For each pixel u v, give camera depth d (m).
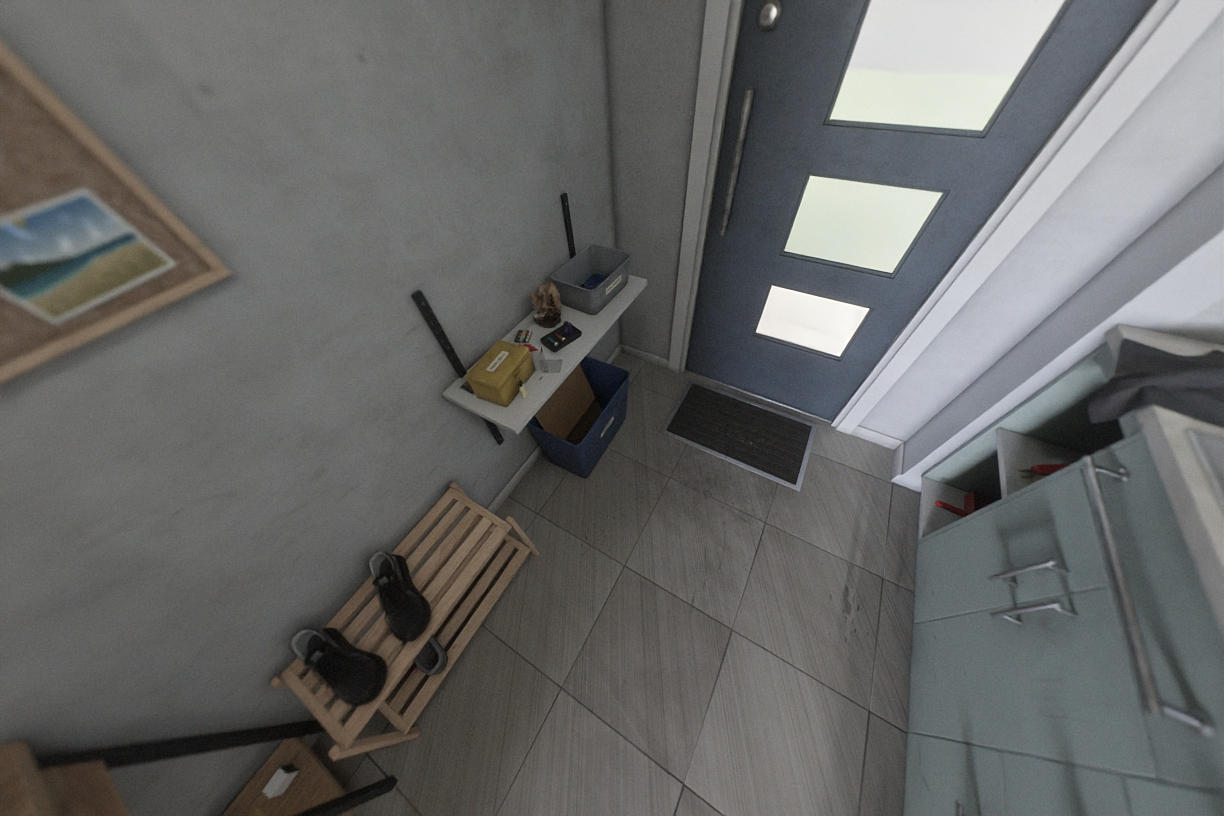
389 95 0.685
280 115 0.569
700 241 1.441
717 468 1.663
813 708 1.121
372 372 0.859
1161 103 0.734
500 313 1.166
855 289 1.298
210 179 0.530
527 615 1.324
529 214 1.116
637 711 1.139
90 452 0.526
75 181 0.432
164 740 0.727
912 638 1.216
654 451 1.739
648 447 1.755
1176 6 0.651
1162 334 0.824
